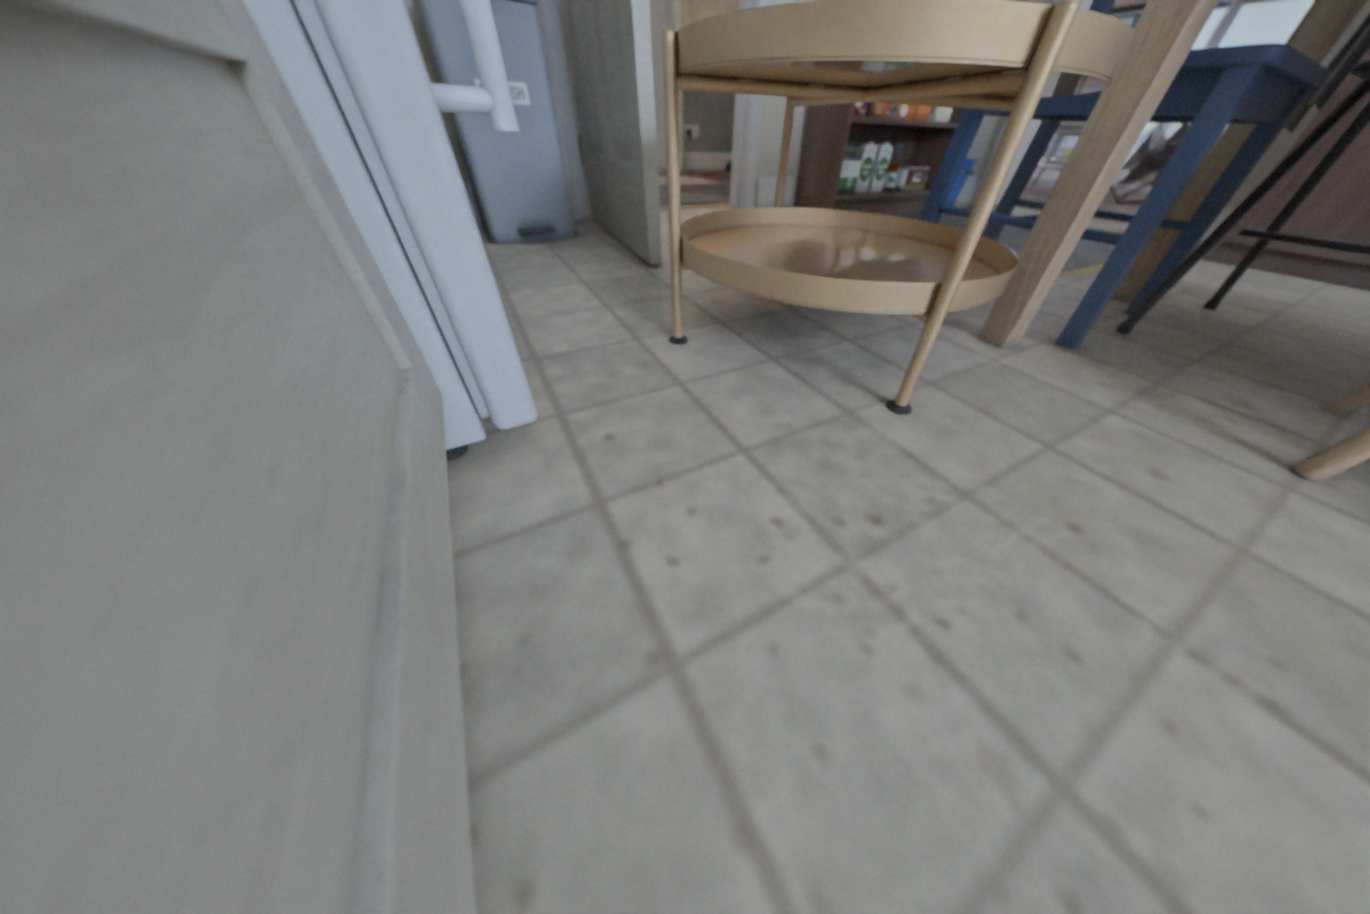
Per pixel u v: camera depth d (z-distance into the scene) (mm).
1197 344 859
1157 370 752
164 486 86
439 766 143
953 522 437
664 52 509
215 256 130
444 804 137
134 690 68
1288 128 1352
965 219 2072
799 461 508
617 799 248
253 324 137
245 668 90
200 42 151
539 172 1267
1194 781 266
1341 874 234
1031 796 256
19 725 54
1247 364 788
